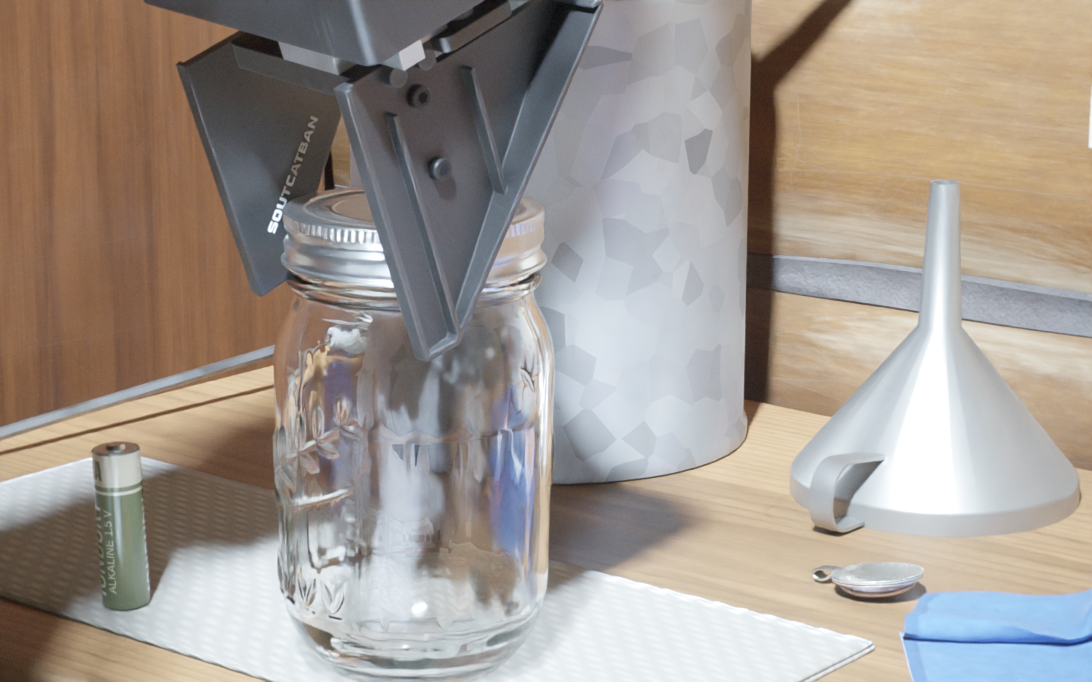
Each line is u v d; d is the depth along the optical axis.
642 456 0.933
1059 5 0.950
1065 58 0.946
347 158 1.194
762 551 0.855
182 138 1.110
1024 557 0.850
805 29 1.016
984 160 0.974
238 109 0.712
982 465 0.878
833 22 1.008
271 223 0.729
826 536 0.871
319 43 0.644
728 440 0.962
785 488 0.925
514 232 0.698
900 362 0.900
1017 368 0.986
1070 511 0.894
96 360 1.092
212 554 0.841
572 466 0.925
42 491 0.905
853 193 1.015
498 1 0.668
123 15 1.076
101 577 0.791
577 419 0.923
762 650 0.755
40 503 0.892
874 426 0.892
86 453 0.965
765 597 0.811
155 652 0.761
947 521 0.870
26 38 1.040
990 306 0.995
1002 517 0.872
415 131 0.664
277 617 0.784
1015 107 0.961
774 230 1.050
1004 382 0.905
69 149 1.065
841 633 0.770
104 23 1.069
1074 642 0.763
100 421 1.008
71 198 1.069
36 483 0.915
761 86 1.033
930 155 0.988
